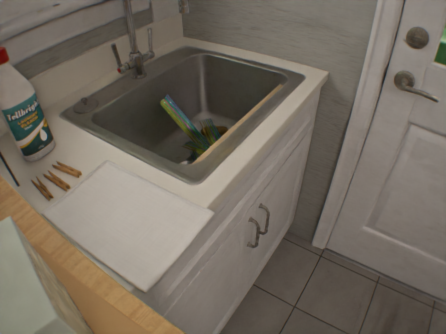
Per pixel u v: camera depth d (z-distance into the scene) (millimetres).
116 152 674
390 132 982
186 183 602
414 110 890
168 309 623
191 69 1094
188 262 636
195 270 665
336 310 1278
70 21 789
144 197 570
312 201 1383
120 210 545
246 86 1068
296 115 829
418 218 1106
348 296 1325
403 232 1188
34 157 643
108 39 952
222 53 1077
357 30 850
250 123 749
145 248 487
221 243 751
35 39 720
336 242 1453
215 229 697
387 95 916
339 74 969
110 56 964
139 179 604
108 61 966
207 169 626
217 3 1058
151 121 1012
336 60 947
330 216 1356
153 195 573
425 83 822
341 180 1205
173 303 634
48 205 556
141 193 577
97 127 745
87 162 650
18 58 704
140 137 992
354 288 1353
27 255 199
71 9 748
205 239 669
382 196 1164
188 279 650
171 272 584
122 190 583
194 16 1147
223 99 1160
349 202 1264
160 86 989
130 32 848
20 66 729
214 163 640
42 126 632
